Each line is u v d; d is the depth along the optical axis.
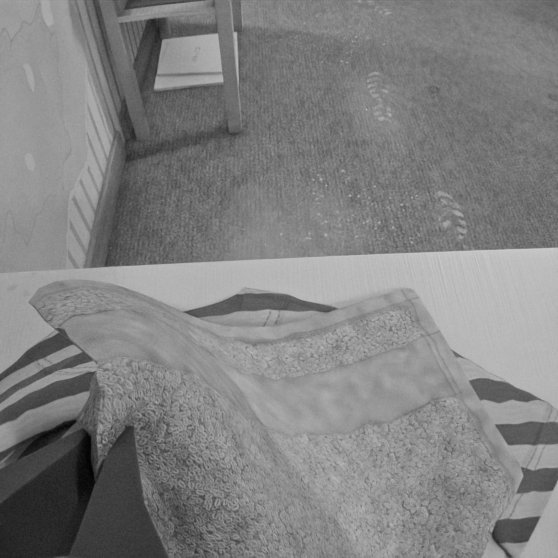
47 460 0.095
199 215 1.347
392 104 1.597
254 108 1.590
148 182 1.420
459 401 0.236
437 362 0.248
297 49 1.784
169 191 1.398
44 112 0.918
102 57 1.268
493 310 0.271
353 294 0.279
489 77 1.701
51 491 0.093
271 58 1.752
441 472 0.212
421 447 0.222
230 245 1.291
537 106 1.615
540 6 2.099
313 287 0.282
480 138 1.509
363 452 0.218
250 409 0.187
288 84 1.660
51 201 0.965
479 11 2.005
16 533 0.079
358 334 0.258
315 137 1.508
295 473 0.176
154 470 0.125
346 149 1.477
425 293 0.278
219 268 0.290
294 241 1.294
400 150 1.475
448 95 1.630
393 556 0.187
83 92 1.137
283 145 1.490
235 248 1.286
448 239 1.292
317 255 1.269
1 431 0.206
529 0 2.128
